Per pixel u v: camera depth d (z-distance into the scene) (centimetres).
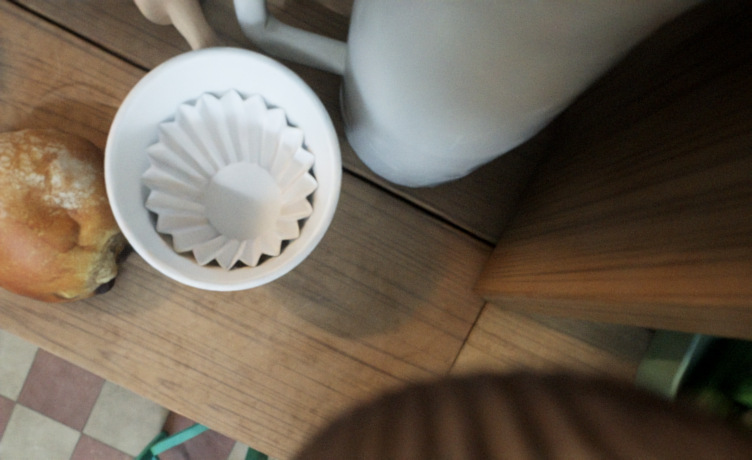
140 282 25.8
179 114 19.3
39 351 107.4
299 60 20.1
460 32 11.8
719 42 14.9
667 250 12.8
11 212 19.3
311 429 26.9
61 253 20.8
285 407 26.8
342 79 21.5
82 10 24.1
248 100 19.0
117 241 23.1
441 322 26.1
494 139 16.5
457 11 11.3
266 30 18.4
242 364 26.4
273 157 22.4
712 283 10.9
